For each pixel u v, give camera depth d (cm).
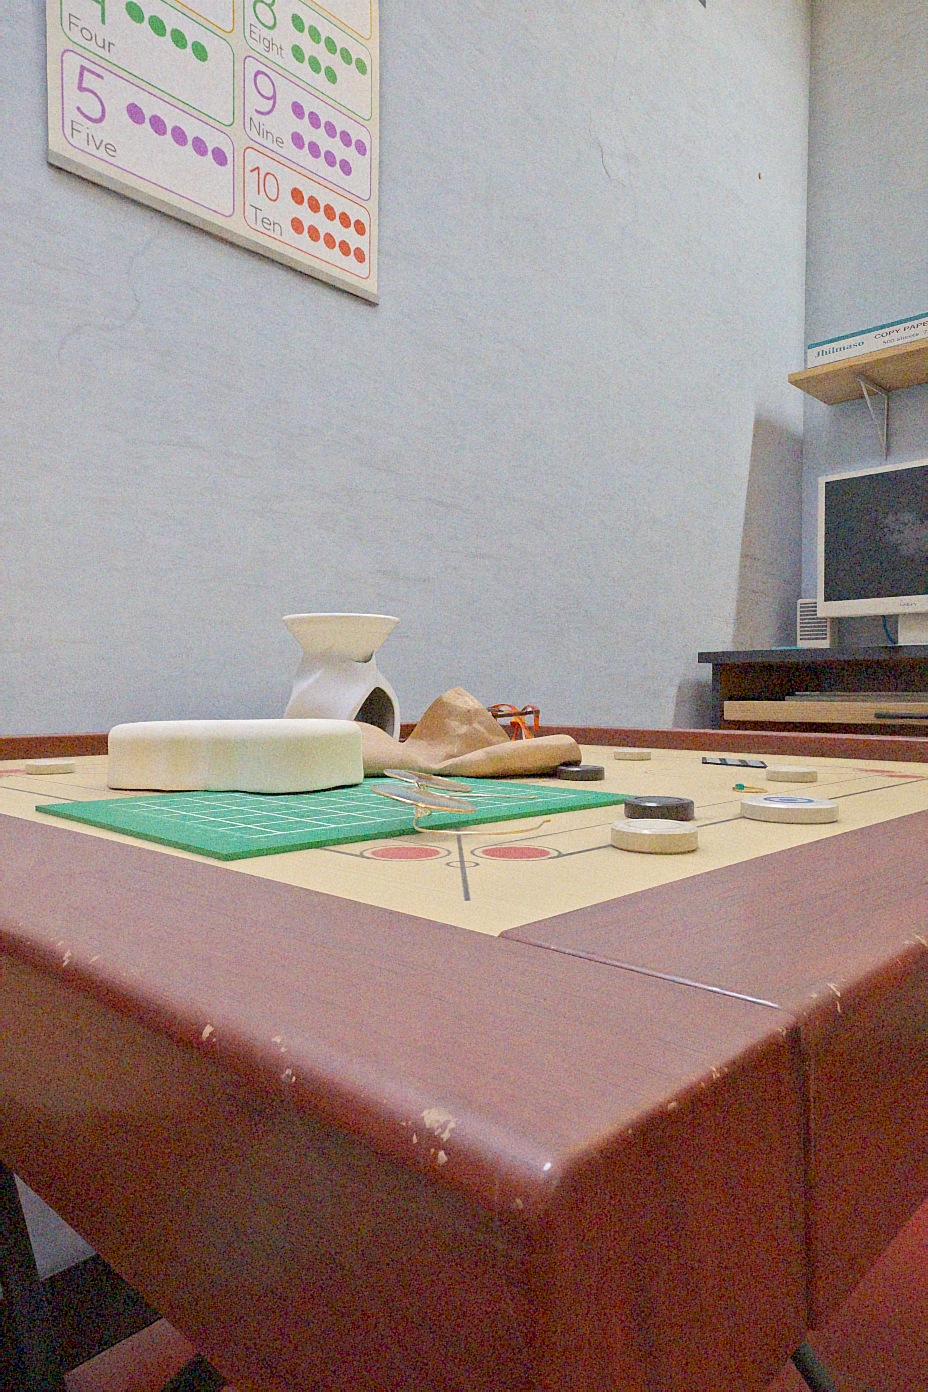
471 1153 7.6
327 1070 9.1
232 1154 9.9
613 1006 10.7
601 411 157.1
